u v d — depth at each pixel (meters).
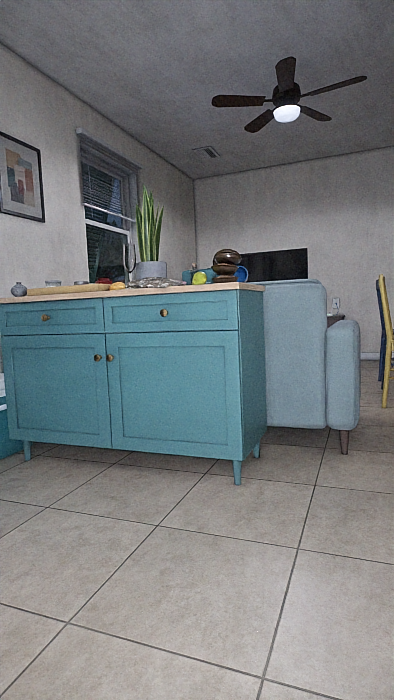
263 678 0.808
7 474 1.918
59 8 2.398
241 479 1.744
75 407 1.891
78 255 3.382
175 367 1.690
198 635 0.922
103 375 1.811
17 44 2.698
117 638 0.924
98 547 1.286
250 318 1.740
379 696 0.761
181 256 5.290
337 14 2.554
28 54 2.806
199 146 4.533
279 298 1.966
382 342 3.683
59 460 2.071
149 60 2.935
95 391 1.843
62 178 3.212
